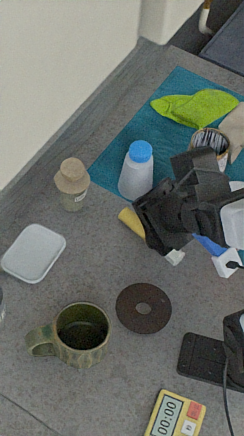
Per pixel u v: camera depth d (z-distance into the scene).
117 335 1.050
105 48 0.283
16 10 0.211
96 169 1.225
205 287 1.094
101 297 1.086
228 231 0.834
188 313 1.069
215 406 0.988
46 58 0.243
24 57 0.230
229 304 1.077
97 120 1.258
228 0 1.614
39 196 1.195
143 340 1.045
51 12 0.230
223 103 1.293
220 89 1.330
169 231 1.020
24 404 0.992
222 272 0.980
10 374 1.017
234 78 1.347
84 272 1.111
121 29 0.287
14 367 1.023
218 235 0.863
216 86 1.334
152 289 1.082
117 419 0.979
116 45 0.292
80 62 0.269
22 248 1.132
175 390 1.001
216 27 1.644
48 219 1.168
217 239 0.872
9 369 1.022
